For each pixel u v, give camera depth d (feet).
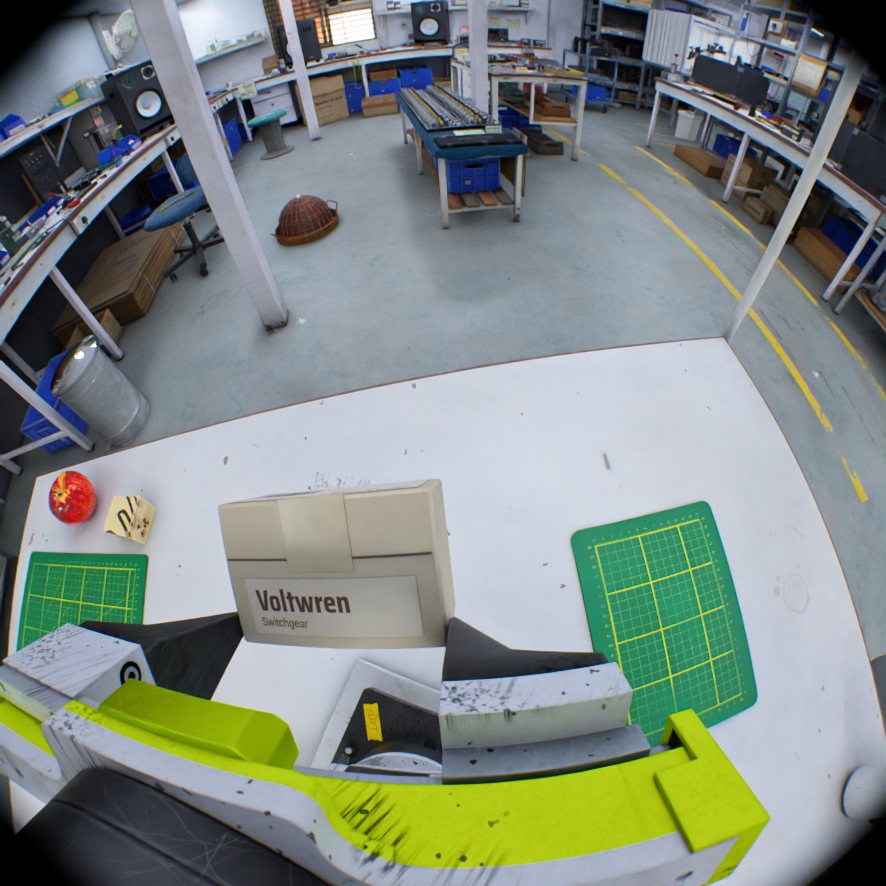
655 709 0.920
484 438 1.442
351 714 0.971
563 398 1.508
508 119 8.981
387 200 7.332
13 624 1.077
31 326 5.218
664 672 0.975
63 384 3.435
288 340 5.313
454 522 1.296
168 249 7.104
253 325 5.574
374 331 5.246
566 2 9.813
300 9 9.078
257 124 8.973
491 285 5.599
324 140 10.633
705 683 0.931
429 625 0.406
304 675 1.064
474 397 1.532
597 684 0.214
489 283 5.625
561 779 0.170
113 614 1.137
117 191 4.972
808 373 4.575
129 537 1.208
